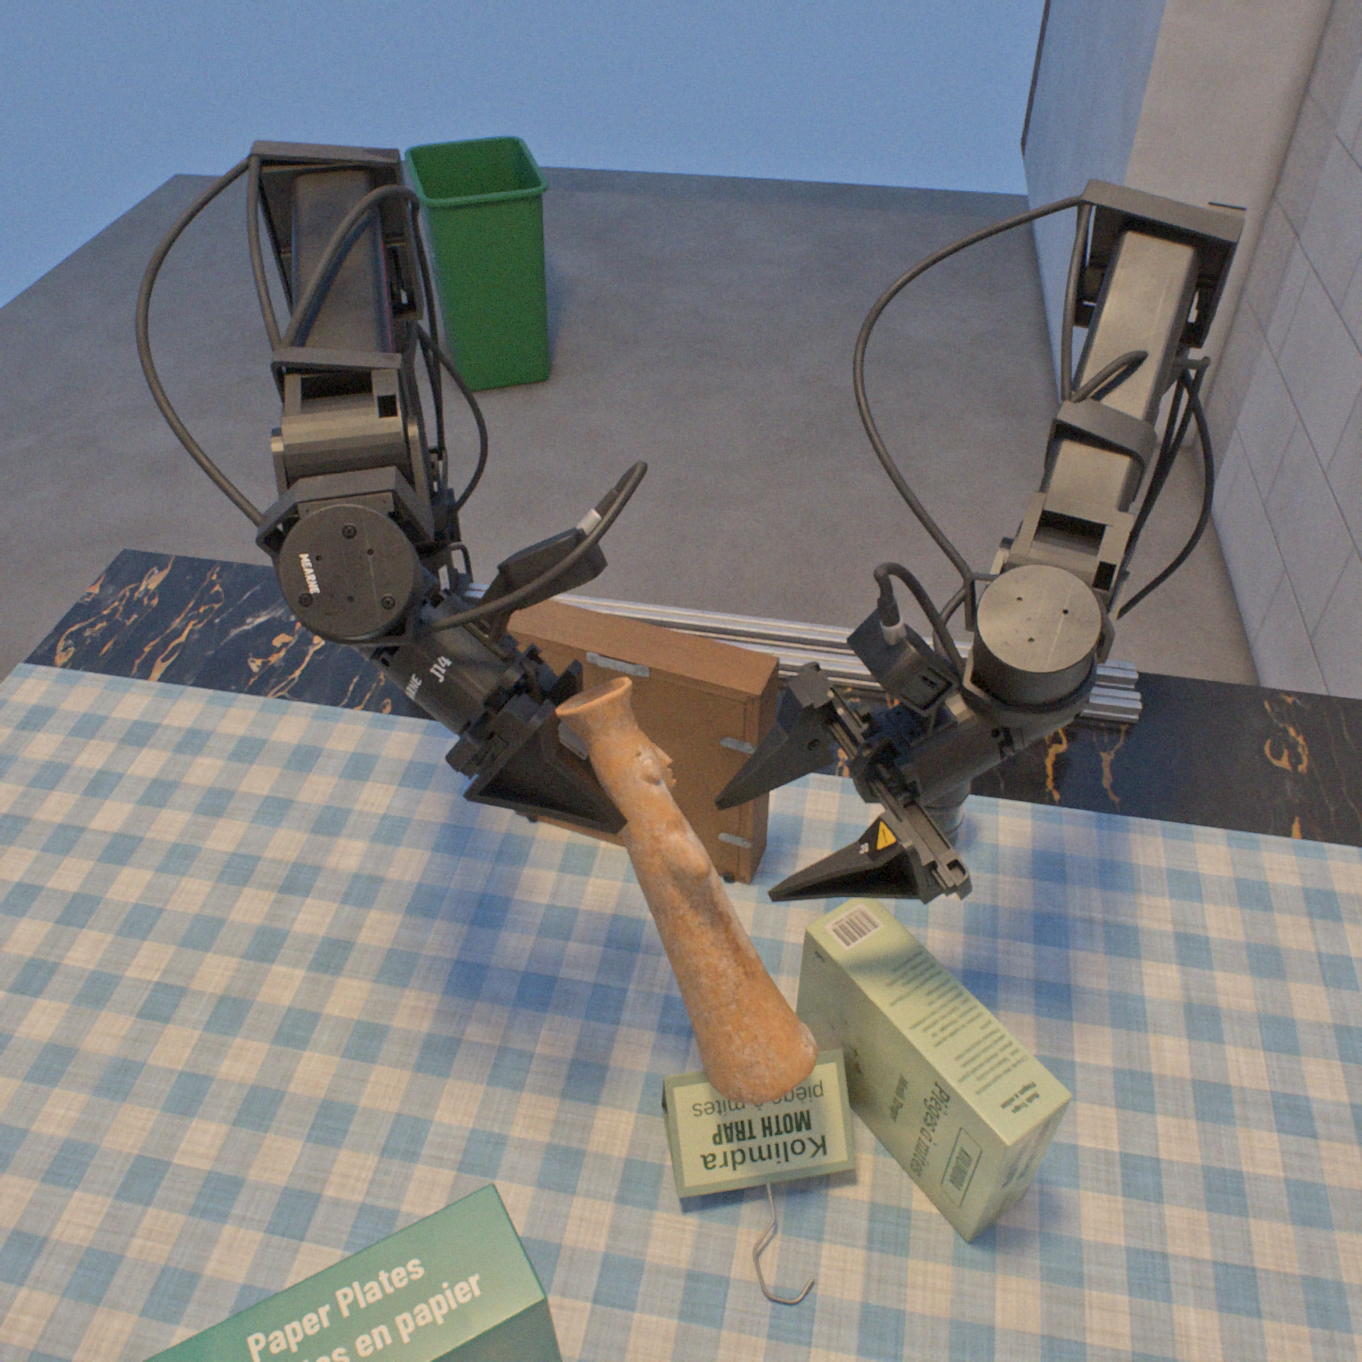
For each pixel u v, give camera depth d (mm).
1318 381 2035
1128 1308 669
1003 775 976
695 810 857
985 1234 701
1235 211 680
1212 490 848
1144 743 1002
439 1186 724
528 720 580
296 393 602
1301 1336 655
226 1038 798
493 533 2530
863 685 1049
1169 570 891
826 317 3274
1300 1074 775
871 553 2474
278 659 1084
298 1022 808
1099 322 691
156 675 1069
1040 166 3711
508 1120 756
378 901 883
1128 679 1037
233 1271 685
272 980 832
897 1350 654
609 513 584
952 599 664
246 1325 452
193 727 1018
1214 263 712
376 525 539
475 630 609
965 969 838
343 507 537
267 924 867
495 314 2844
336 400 603
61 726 1019
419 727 1017
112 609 1138
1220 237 673
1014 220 701
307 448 589
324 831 932
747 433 2824
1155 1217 707
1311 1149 737
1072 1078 775
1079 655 577
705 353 3120
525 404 2928
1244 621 2293
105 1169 730
